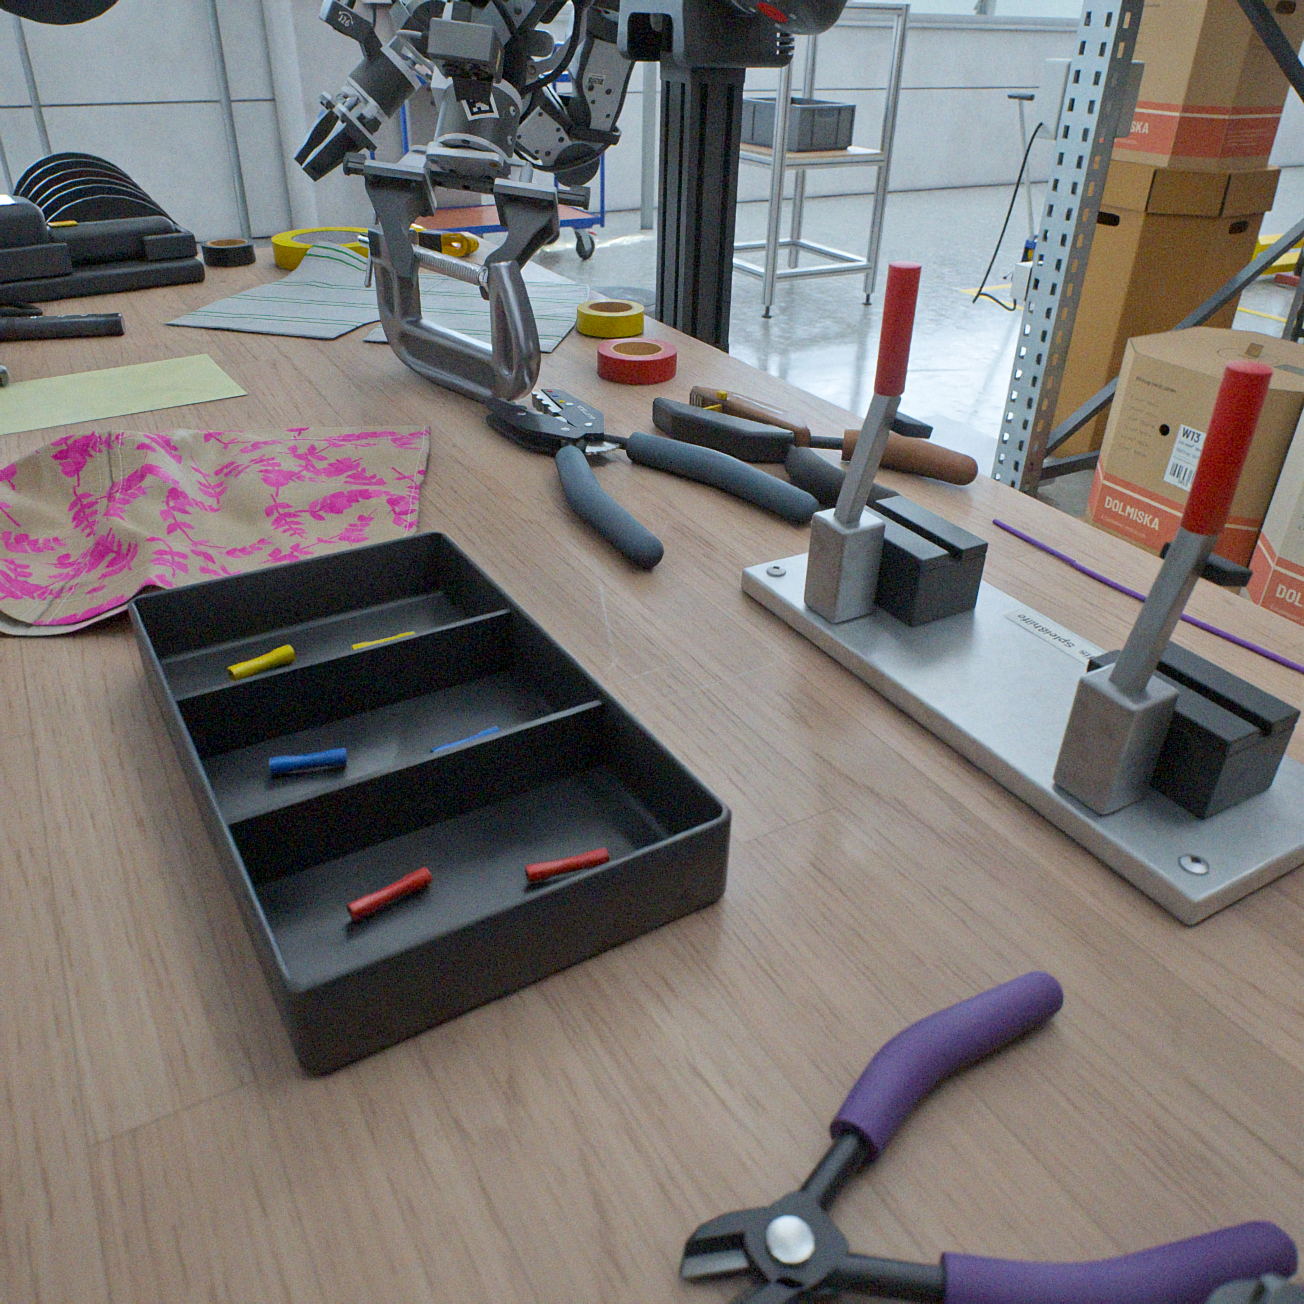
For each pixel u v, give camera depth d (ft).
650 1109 0.926
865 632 1.560
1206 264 9.057
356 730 1.375
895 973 1.063
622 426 2.399
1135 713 1.139
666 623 1.648
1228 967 1.078
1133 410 7.193
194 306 3.227
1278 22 8.337
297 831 1.127
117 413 2.399
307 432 2.297
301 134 16.827
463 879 1.149
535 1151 0.890
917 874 1.185
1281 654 1.611
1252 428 1.031
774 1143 0.901
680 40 3.164
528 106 3.926
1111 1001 1.038
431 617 1.628
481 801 1.246
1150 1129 0.919
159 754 1.339
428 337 2.577
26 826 1.218
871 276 15.190
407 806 1.191
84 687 1.462
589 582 1.758
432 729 1.381
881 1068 0.911
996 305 15.604
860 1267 0.776
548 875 1.137
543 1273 0.804
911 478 2.175
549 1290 0.793
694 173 3.488
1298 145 31.373
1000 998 0.978
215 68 16.864
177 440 2.013
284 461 2.039
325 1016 0.910
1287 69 7.711
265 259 3.811
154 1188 0.853
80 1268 0.797
